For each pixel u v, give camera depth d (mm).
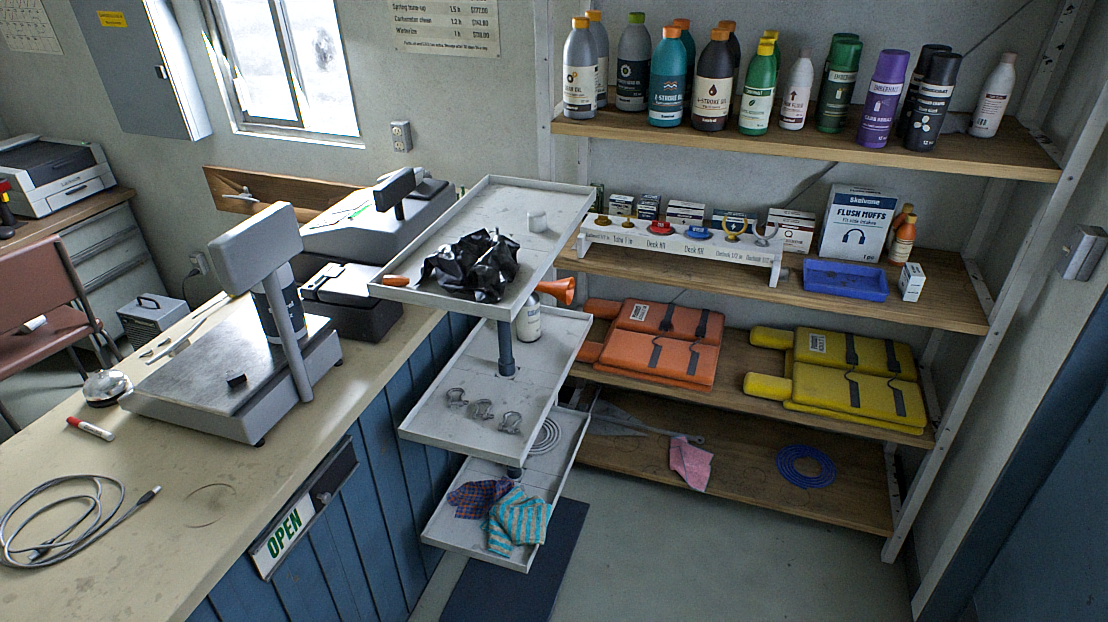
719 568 2039
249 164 2535
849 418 1805
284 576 1216
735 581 2001
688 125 1561
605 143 2012
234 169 2557
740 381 1971
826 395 1822
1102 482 1238
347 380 1375
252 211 2639
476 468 1855
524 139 2094
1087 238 1231
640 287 2265
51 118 2752
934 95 1323
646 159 1998
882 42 1627
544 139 1623
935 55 1300
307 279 1699
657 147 1965
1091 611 1202
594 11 1578
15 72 2669
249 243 1061
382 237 1550
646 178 2033
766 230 1830
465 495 1768
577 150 2055
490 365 1641
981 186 1736
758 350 2102
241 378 1203
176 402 1176
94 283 2723
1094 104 1221
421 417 1481
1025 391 1452
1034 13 1498
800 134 1498
